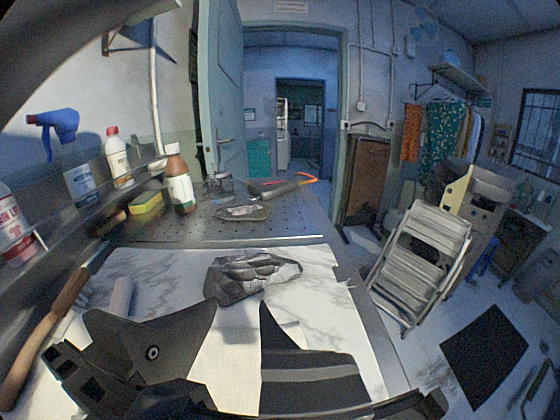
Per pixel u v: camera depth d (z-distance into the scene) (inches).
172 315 2.76
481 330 22.84
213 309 4.03
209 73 17.71
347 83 45.80
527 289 20.94
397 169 64.15
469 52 30.40
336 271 7.27
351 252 60.22
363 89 47.25
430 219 31.44
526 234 25.72
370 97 48.77
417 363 23.18
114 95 9.58
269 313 3.50
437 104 41.80
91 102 7.15
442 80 41.65
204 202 15.01
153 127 17.85
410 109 44.01
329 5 29.45
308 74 95.69
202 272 7.19
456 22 21.48
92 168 8.64
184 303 5.61
